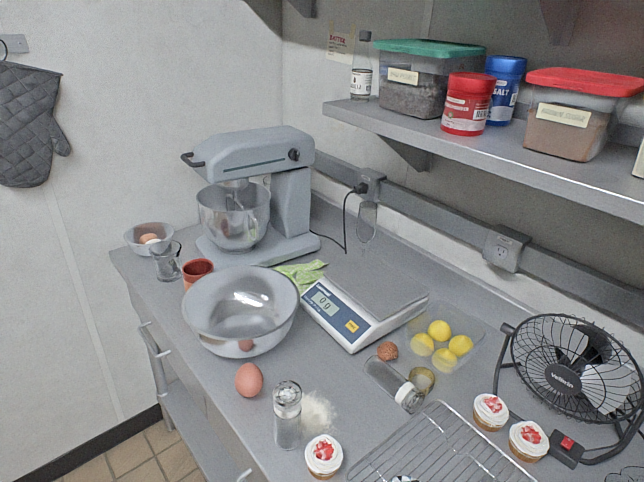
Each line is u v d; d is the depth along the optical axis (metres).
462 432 0.801
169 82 1.229
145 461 1.616
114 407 1.589
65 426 1.482
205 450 1.419
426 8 0.971
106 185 1.232
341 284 1.068
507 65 0.759
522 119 0.872
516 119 0.877
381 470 0.729
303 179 1.249
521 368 0.949
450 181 1.065
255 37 1.349
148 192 1.327
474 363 0.956
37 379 1.340
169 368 1.695
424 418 0.792
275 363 0.929
